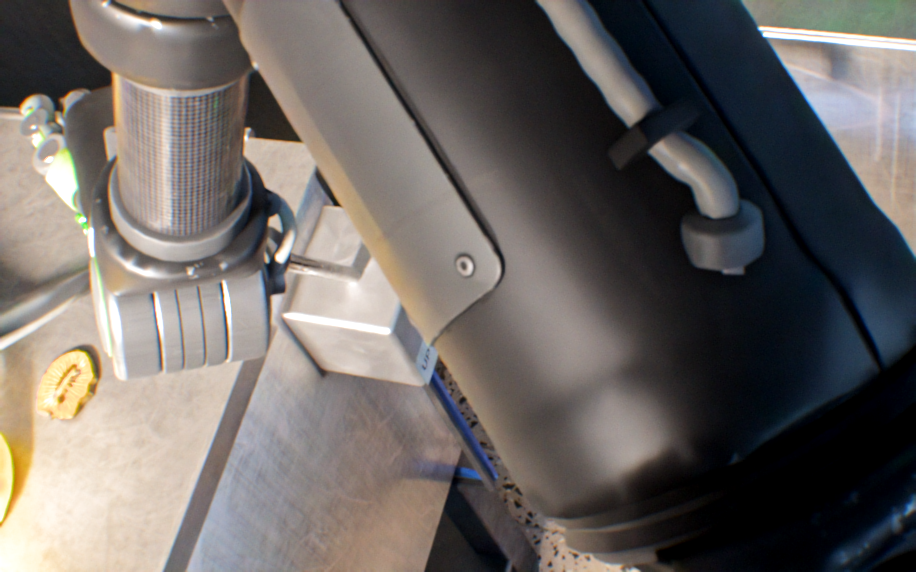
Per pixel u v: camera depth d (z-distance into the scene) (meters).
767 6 1.075
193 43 0.337
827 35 1.047
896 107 1.099
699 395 0.193
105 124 0.612
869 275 0.201
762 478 0.199
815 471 0.195
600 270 0.197
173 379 0.708
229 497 0.721
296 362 0.779
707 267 0.192
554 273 0.200
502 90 0.200
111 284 0.464
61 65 1.458
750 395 0.192
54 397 0.718
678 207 0.196
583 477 0.205
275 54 0.224
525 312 0.204
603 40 0.192
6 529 0.685
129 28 0.333
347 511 0.880
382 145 0.211
